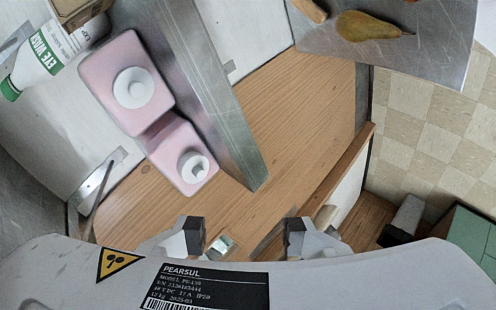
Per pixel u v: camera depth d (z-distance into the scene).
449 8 0.208
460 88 0.290
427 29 0.272
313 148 1.082
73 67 0.243
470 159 1.010
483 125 0.808
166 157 0.240
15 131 0.196
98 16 0.186
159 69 0.200
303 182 1.161
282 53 0.547
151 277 0.056
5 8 0.102
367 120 1.604
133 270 0.057
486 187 0.975
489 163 0.880
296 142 0.940
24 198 0.187
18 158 0.211
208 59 0.167
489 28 0.468
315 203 1.288
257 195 0.891
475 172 1.017
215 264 0.067
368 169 2.019
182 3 0.128
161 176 0.442
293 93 0.787
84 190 0.328
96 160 0.334
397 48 0.352
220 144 0.232
